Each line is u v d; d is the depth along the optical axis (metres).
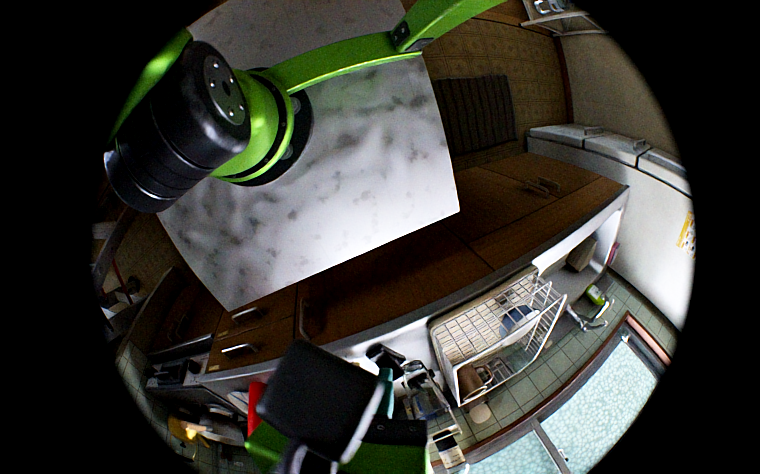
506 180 0.846
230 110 0.080
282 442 0.067
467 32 0.748
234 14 0.130
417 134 0.332
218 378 0.357
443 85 0.888
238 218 0.307
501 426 0.517
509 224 0.592
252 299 0.387
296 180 0.313
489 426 0.535
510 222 0.599
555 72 0.951
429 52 0.789
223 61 0.074
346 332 0.439
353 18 0.204
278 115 0.174
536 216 0.584
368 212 0.376
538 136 1.034
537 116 1.109
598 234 0.740
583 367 0.529
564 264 0.888
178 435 0.277
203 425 0.298
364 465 0.061
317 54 0.168
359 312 0.479
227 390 0.382
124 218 0.462
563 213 0.553
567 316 0.728
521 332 0.460
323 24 0.198
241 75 0.106
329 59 0.175
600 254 0.754
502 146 1.157
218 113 0.070
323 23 0.197
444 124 1.000
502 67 0.892
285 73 0.169
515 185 0.788
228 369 0.392
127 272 0.715
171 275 0.834
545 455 0.371
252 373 0.369
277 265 0.370
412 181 0.371
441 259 0.554
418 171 0.365
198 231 0.288
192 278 0.961
